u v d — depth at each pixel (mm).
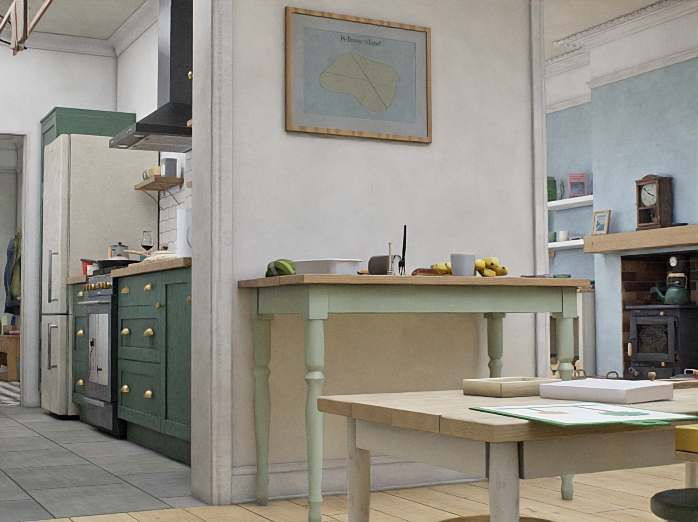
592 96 7790
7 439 5411
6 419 6503
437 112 3997
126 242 6647
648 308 7011
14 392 8949
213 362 3500
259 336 3486
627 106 7441
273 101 3674
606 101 7646
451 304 3343
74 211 6501
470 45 4088
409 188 3918
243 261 3587
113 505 3477
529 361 4137
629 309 7477
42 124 7542
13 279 11136
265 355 3484
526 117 4198
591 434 1439
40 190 7549
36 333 7511
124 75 7690
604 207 7644
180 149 6087
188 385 4327
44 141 7503
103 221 6584
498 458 1417
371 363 3800
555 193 8493
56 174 6595
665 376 6858
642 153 7292
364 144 3837
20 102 7546
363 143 3836
